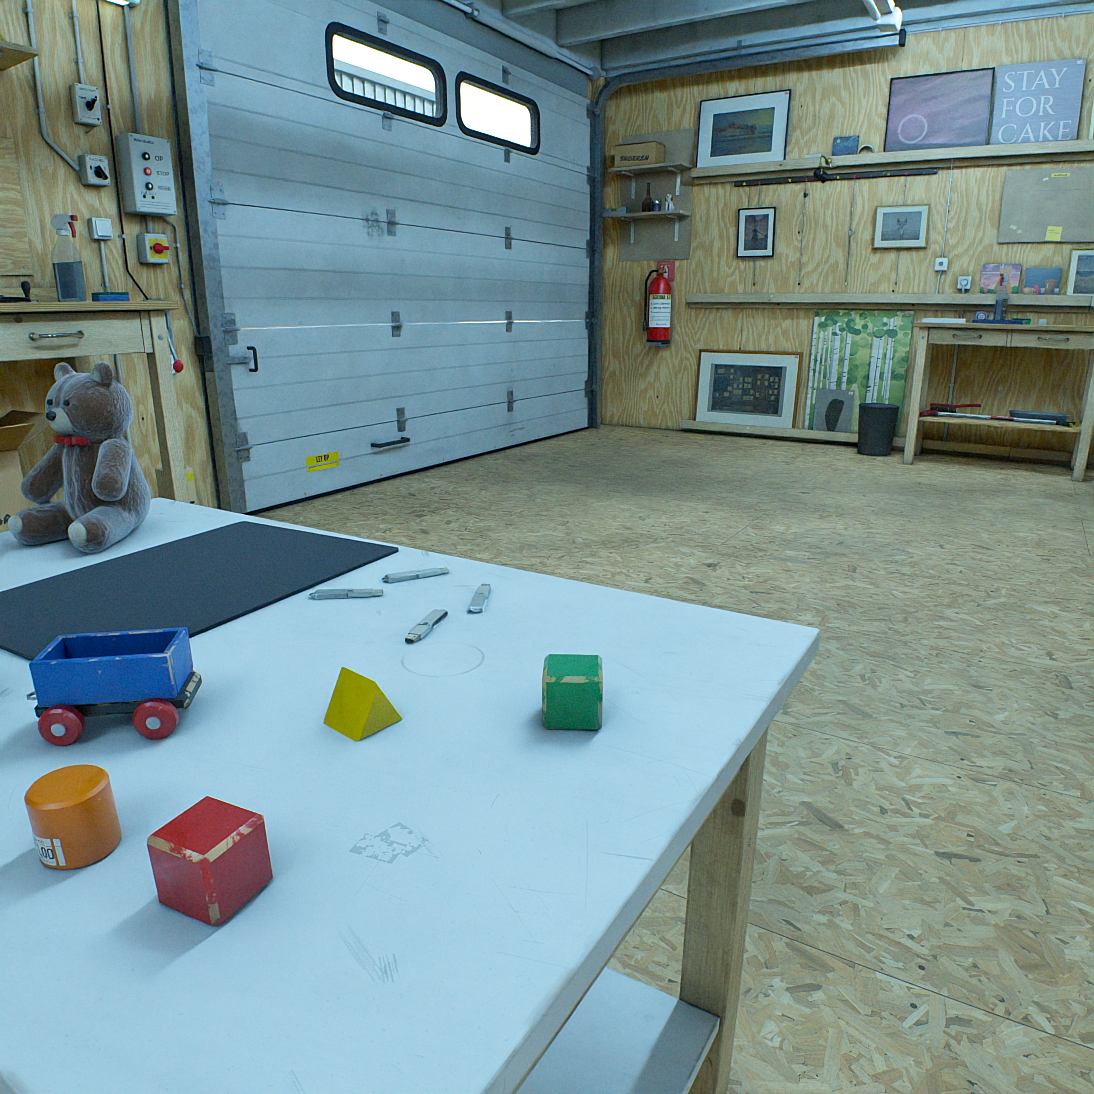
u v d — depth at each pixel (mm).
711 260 5207
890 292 4676
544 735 508
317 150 3268
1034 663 1875
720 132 4929
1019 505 3459
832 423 5012
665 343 5402
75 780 385
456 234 4129
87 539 880
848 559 2692
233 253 3012
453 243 4121
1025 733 1558
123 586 773
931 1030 898
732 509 3383
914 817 1301
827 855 1213
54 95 2395
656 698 556
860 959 1009
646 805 434
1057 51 3916
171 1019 295
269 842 402
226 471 3098
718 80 4875
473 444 4557
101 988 308
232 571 819
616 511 3352
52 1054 278
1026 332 3934
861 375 4861
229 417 3070
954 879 1151
